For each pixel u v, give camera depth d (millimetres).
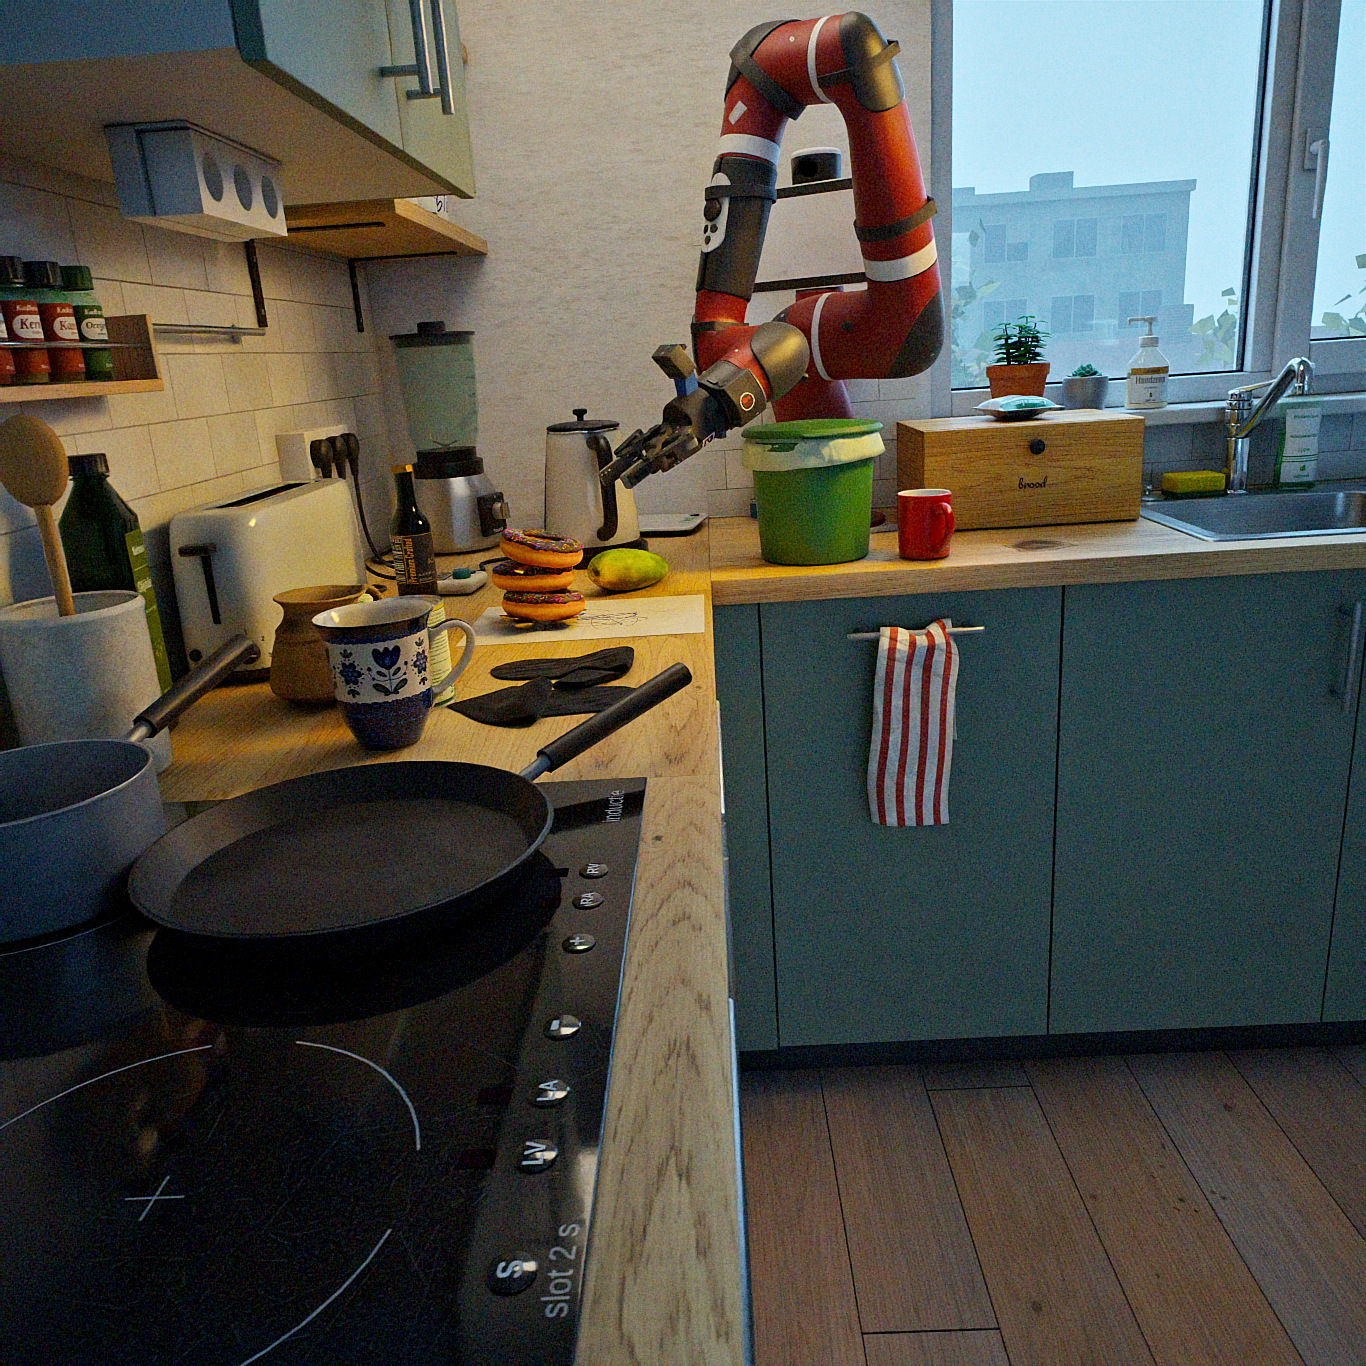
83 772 789
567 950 610
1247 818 1726
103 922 679
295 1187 446
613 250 2048
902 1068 1949
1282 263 2065
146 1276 407
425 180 1287
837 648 1659
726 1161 452
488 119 1989
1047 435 1797
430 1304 386
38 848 652
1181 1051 1941
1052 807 1726
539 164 2008
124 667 900
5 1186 458
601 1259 408
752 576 1600
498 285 2069
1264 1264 1498
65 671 872
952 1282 1503
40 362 942
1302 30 1955
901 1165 1721
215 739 1030
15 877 649
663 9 1934
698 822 779
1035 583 1585
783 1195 1676
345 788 829
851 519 1633
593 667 1144
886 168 1506
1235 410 1989
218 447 1392
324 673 1084
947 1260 1539
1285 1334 1394
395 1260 406
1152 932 1786
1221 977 1807
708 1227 419
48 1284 406
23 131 917
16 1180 461
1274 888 1760
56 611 954
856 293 1714
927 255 1596
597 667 1143
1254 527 2008
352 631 908
